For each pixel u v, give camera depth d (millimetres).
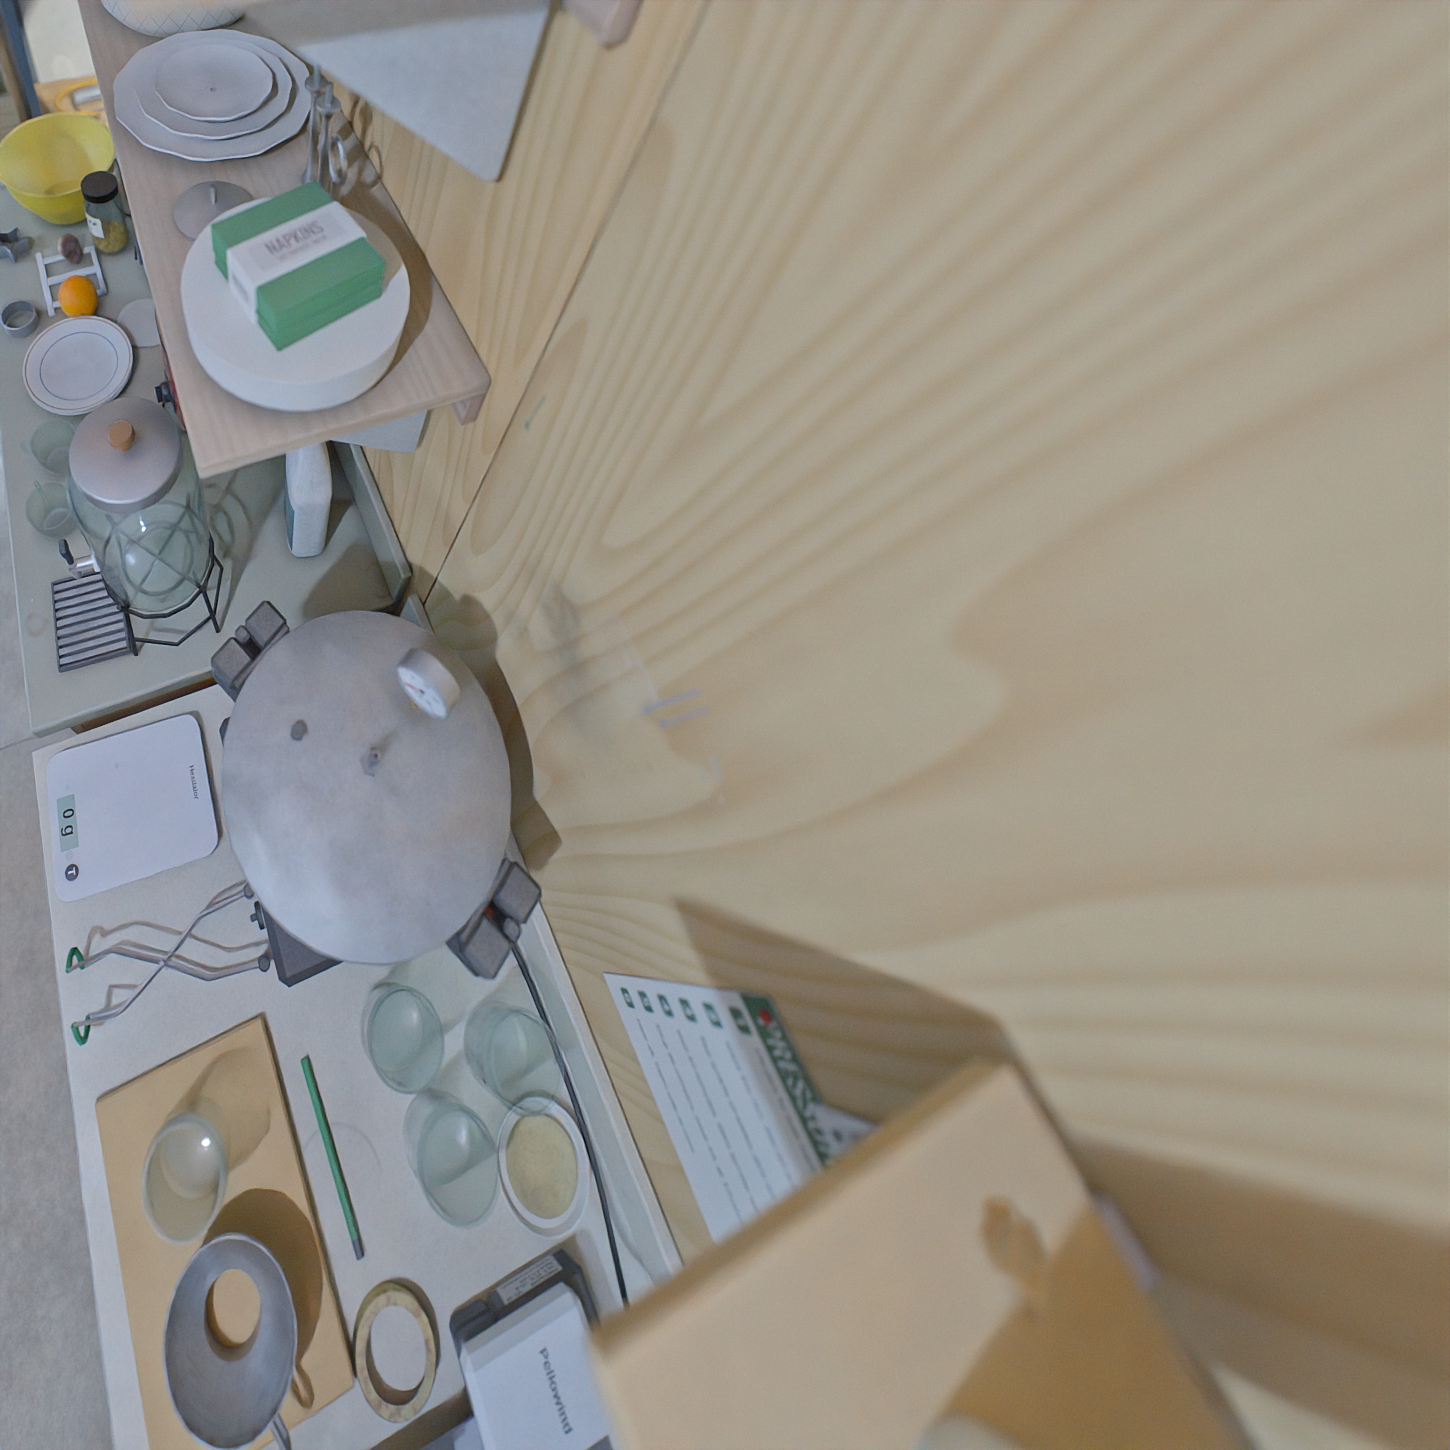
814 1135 417
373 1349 636
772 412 341
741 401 358
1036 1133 254
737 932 453
